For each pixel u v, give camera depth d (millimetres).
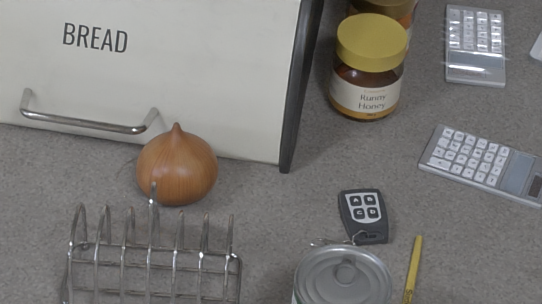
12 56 1166
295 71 1140
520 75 1320
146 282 1028
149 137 1192
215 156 1141
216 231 1137
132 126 1143
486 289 1110
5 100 1189
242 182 1182
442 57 1332
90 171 1179
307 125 1244
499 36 1350
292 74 1141
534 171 1207
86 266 1097
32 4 1155
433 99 1284
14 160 1182
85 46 1155
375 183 1193
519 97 1295
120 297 1043
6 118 1202
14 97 1185
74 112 1186
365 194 1165
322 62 1313
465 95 1292
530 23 1384
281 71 1145
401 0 1251
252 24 1143
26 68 1169
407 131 1247
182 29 1147
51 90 1176
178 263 1107
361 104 1225
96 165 1185
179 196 1118
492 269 1127
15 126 1215
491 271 1125
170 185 1111
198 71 1153
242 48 1145
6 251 1103
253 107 1159
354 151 1222
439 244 1144
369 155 1220
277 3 1144
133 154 1199
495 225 1165
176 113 1171
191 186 1114
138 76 1160
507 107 1283
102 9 1151
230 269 1106
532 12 1398
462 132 1239
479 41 1341
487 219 1170
